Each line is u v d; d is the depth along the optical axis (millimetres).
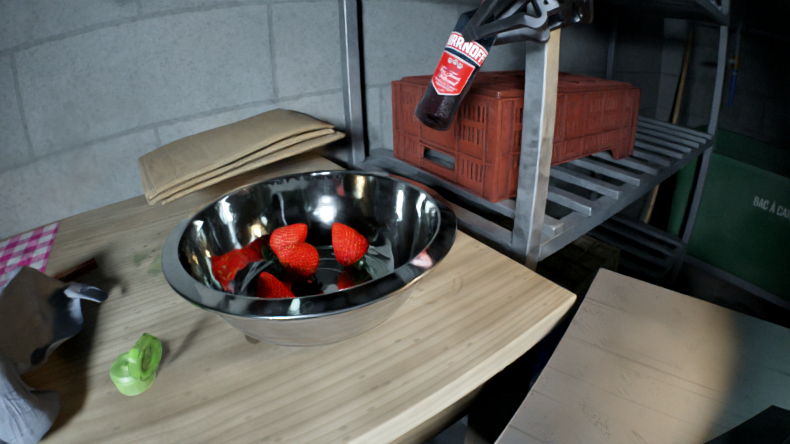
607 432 210
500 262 415
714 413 201
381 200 442
